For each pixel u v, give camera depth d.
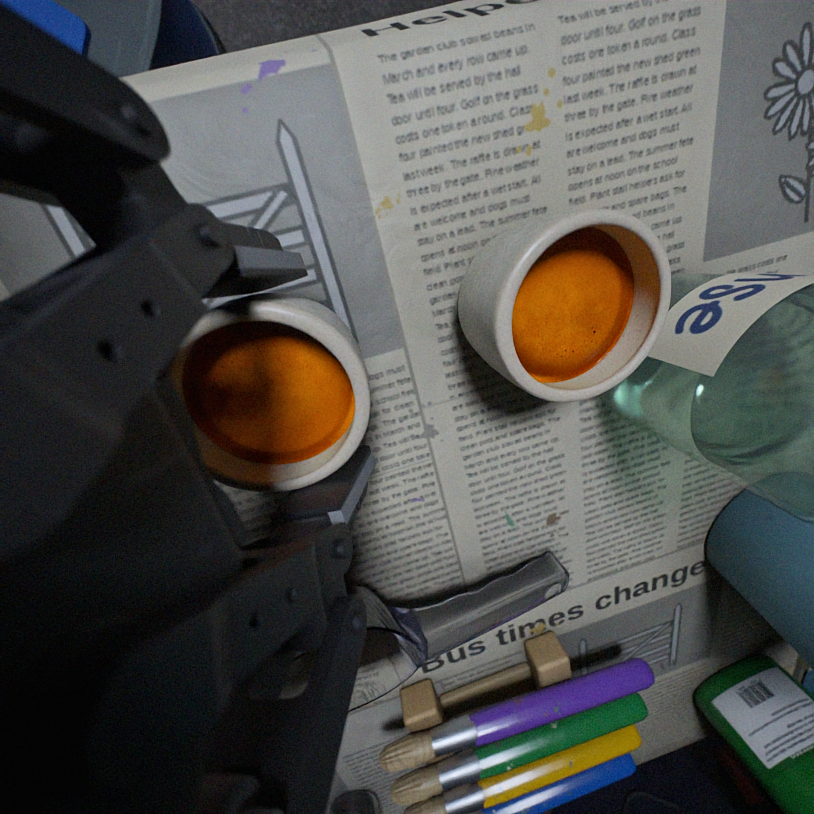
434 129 0.134
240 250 0.080
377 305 0.153
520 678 0.263
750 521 0.227
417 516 0.199
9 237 0.122
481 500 0.203
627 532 0.236
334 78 0.123
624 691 0.236
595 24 0.131
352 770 0.277
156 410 0.052
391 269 0.149
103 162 0.058
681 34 0.137
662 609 0.275
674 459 0.219
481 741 0.226
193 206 0.067
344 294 0.149
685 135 0.151
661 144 0.151
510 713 0.232
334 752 0.071
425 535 0.205
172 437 0.053
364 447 0.130
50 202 0.065
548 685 0.245
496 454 0.193
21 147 0.058
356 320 0.154
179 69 0.134
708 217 0.166
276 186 0.131
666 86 0.143
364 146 0.132
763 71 0.148
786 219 0.174
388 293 0.152
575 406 0.191
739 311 0.123
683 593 0.273
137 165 0.061
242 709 0.074
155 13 0.396
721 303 0.130
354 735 0.261
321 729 0.069
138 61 0.408
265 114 0.123
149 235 0.056
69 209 0.063
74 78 0.050
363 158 0.133
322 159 0.131
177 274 0.054
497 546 0.218
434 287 0.155
